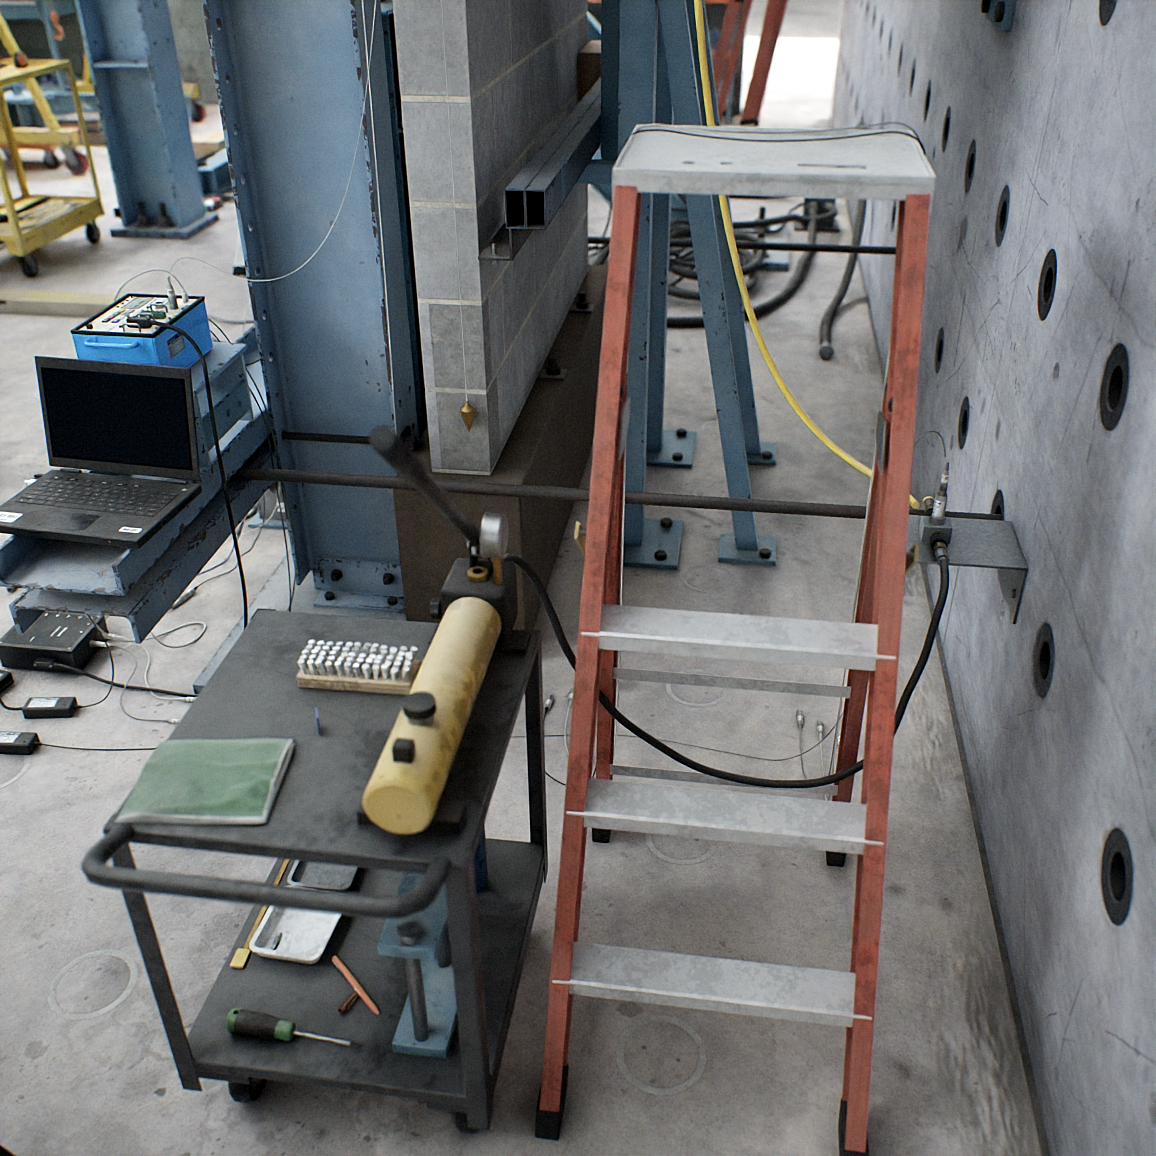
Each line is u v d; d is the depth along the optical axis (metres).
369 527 2.907
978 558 2.123
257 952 1.782
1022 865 1.994
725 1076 1.842
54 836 2.308
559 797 2.398
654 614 1.636
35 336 4.801
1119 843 1.538
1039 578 2.019
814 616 2.975
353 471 2.826
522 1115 1.786
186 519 2.316
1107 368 1.732
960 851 2.261
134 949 2.065
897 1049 1.883
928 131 3.719
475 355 2.459
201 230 6.194
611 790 1.688
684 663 2.801
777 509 2.423
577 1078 1.840
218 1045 1.666
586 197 3.785
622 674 1.998
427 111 2.207
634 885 2.189
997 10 2.574
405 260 3.075
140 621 2.162
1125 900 1.501
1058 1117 1.703
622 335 1.520
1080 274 1.903
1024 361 2.238
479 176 2.295
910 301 1.463
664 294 3.512
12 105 7.445
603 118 2.869
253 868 2.231
